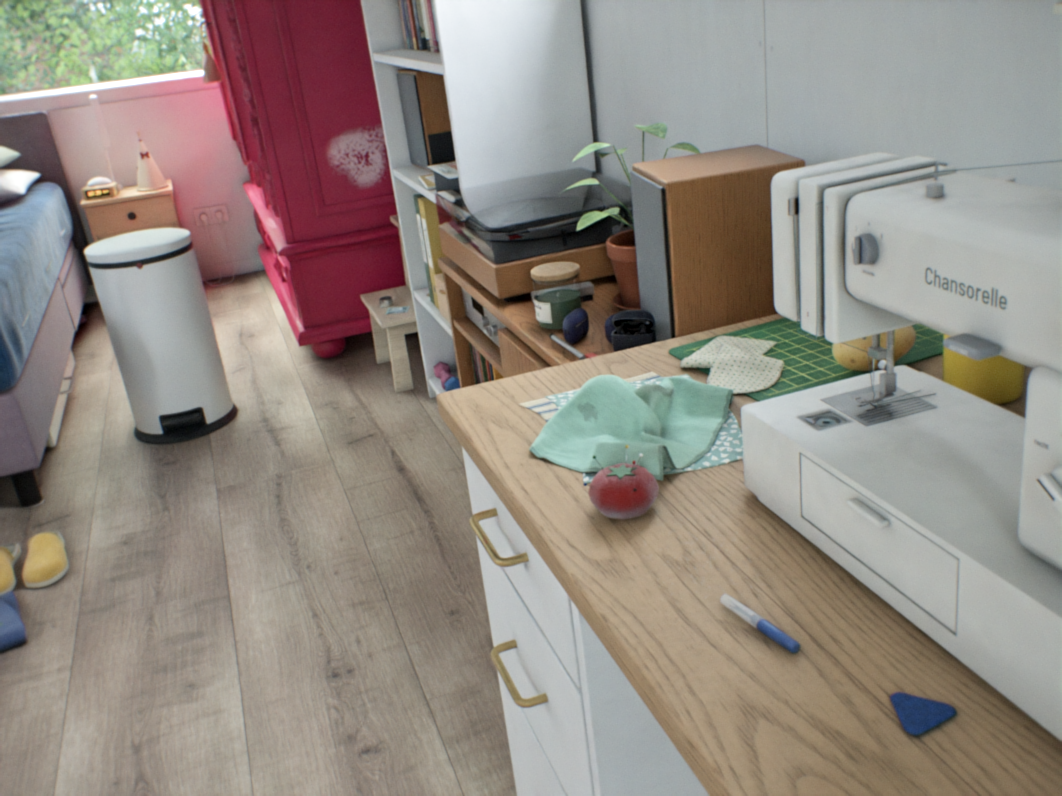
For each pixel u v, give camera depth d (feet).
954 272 2.151
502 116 7.305
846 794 1.976
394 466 9.332
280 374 12.013
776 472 2.863
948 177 2.481
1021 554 2.136
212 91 15.726
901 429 2.722
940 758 2.033
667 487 3.183
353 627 7.041
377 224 11.895
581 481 3.287
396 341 10.828
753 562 2.742
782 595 2.590
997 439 2.609
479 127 7.277
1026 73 3.695
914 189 2.412
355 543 8.110
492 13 7.053
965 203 2.240
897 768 2.022
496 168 7.414
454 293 7.469
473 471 4.069
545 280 5.456
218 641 7.083
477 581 7.388
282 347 12.946
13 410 9.017
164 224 15.155
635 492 2.979
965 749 2.048
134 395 10.501
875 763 2.040
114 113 15.395
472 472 4.094
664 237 4.664
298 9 10.890
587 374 4.140
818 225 2.573
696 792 3.459
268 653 6.881
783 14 5.020
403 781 5.628
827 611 2.508
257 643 7.004
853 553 2.576
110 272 9.937
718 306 4.807
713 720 2.202
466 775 5.612
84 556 8.452
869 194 2.427
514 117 7.336
